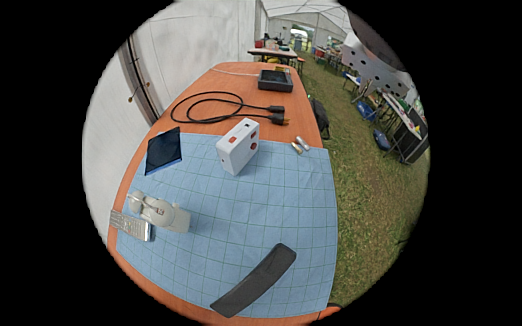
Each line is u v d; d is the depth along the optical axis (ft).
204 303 0.347
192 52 1.605
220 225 0.687
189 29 1.189
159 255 0.500
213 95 1.527
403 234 1.789
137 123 1.016
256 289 0.426
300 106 1.423
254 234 0.666
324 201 0.781
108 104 0.522
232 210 0.747
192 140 1.061
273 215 0.736
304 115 1.319
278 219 0.721
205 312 0.295
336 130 4.855
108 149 0.635
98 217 0.390
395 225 2.227
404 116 2.695
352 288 1.367
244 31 4.065
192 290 0.398
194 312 0.273
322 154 1.014
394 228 2.138
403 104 3.298
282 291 0.440
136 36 0.421
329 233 0.648
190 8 0.828
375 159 4.037
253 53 3.729
